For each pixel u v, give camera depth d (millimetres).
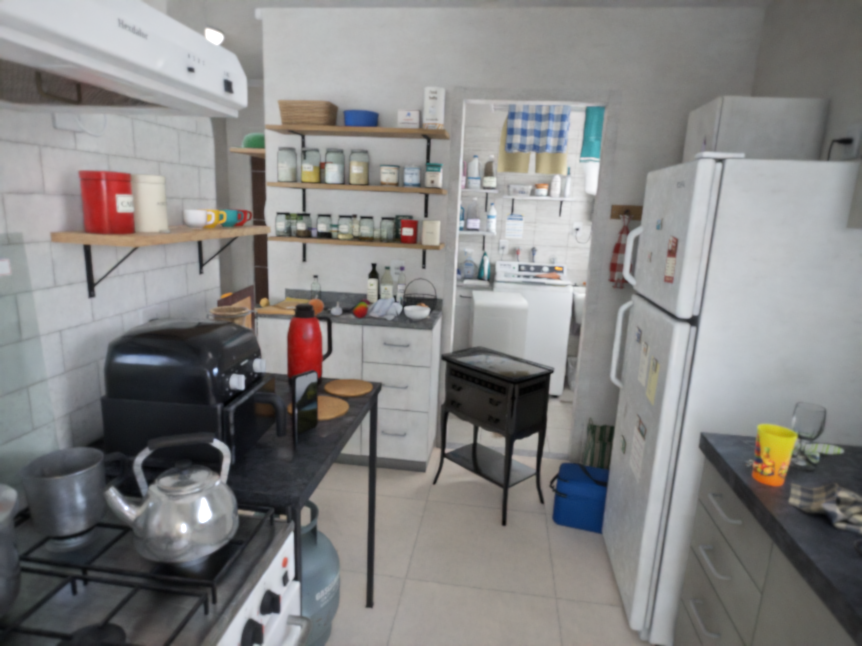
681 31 2749
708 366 1658
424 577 2230
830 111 2066
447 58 2927
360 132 2869
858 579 948
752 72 2746
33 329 1142
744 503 1271
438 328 3125
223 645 848
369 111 2847
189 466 964
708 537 1515
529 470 2801
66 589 902
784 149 2120
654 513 1785
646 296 1999
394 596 2115
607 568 2338
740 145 2138
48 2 572
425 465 3091
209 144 1757
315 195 3188
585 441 3289
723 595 1396
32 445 1161
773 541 1133
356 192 3151
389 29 2935
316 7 2959
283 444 1369
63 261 1208
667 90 2816
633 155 2906
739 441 1513
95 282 1307
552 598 2142
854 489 1268
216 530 945
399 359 2902
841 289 1560
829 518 1111
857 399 1619
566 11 2800
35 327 1147
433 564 2313
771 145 2123
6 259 1023
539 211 4756
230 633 870
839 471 1357
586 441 3248
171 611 865
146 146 1455
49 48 600
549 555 2408
